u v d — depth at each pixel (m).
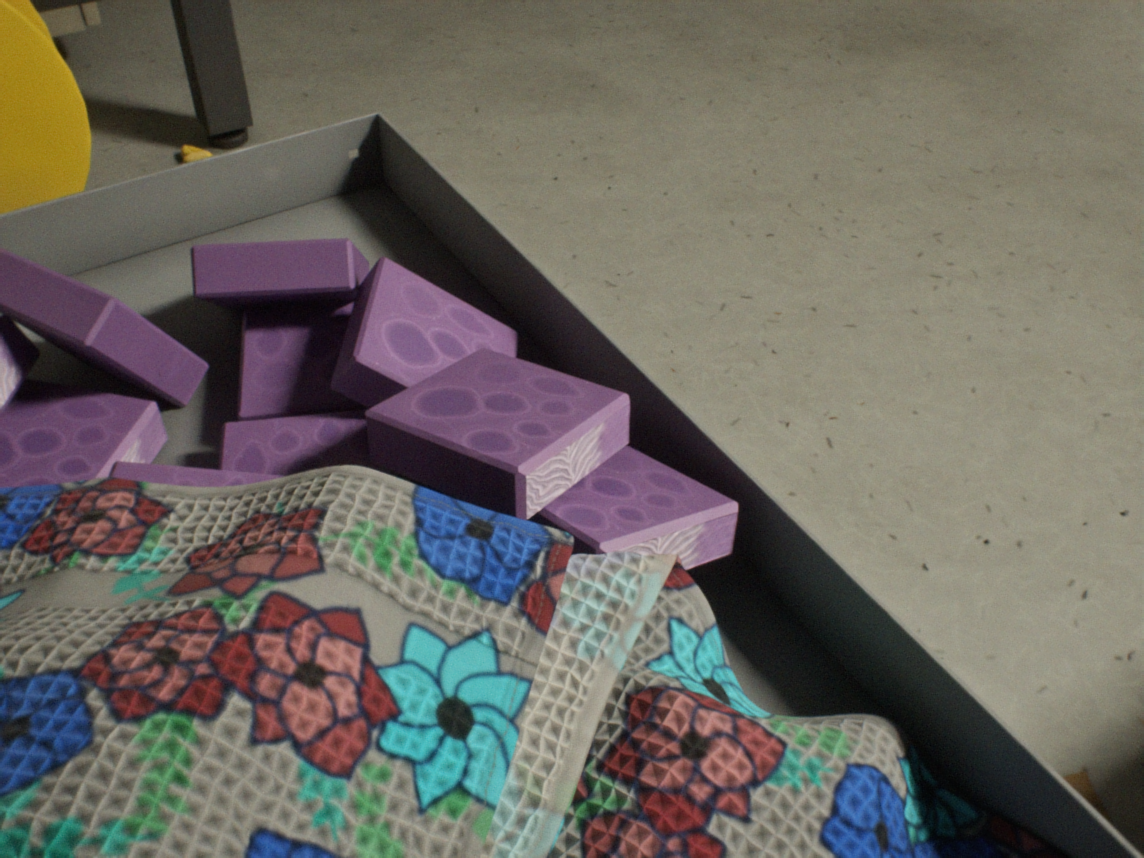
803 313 0.798
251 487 0.392
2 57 0.646
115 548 0.368
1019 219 0.898
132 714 0.289
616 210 0.889
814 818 0.339
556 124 0.988
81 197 0.573
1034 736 0.551
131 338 0.473
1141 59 1.126
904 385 0.743
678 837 0.324
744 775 0.340
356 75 1.047
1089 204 0.918
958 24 1.173
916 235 0.876
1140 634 0.599
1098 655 0.588
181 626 0.318
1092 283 0.836
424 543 0.363
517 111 1.004
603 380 0.515
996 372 0.756
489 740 0.340
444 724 0.335
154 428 0.492
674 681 0.364
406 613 0.348
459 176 0.920
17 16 0.637
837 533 0.646
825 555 0.410
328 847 0.297
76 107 0.688
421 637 0.347
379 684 0.330
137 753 0.281
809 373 0.749
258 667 0.309
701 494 0.435
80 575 0.356
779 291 0.816
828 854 0.335
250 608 0.325
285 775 0.297
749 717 0.358
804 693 0.419
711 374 0.746
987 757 0.370
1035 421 0.721
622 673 0.368
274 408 0.490
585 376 0.531
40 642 0.311
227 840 0.276
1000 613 0.607
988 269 0.845
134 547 0.369
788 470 0.682
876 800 0.352
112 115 0.979
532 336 0.567
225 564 0.346
